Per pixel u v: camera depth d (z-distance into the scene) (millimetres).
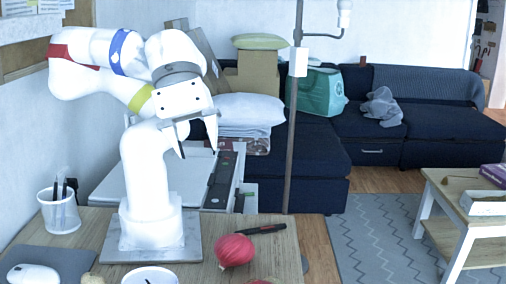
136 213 766
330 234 2057
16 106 827
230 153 1363
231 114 1914
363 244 1966
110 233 822
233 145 1925
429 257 1840
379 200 2427
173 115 601
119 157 1582
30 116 893
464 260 1518
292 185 2110
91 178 1292
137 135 703
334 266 1797
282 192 2128
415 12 3286
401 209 2316
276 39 2559
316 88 2727
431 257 1840
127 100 836
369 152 2764
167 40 616
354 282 1674
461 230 1524
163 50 610
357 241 1993
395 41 3396
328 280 1697
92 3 1160
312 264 1813
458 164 2799
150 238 762
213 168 1249
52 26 591
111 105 1467
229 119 1923
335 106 2754
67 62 707
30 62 850
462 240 1490
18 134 841
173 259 748
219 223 903
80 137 1198
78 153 1185
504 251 1641
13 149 821
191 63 614
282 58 3337
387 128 2683
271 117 1908
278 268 749
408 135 2722
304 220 2201
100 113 1360
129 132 707
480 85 3191
